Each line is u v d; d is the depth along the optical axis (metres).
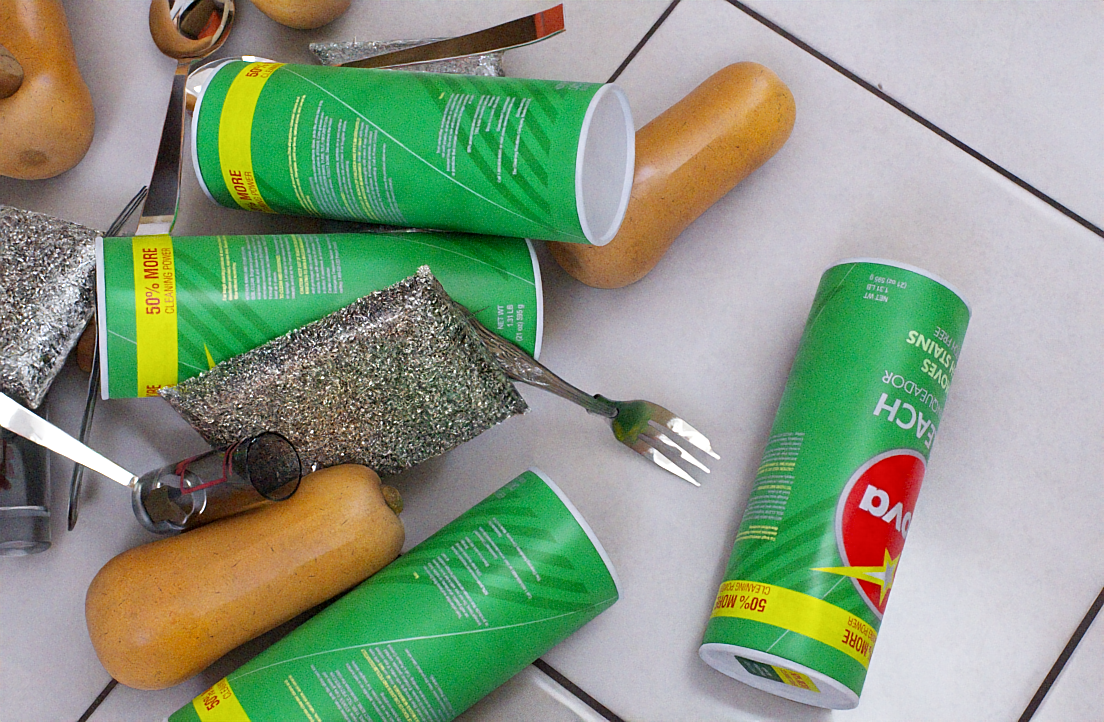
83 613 0.715
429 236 0.704
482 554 0.658
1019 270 0.772
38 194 0.779
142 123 0.792
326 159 0.694
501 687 0.706
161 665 0.661
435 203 0.686
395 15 0.813
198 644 0.664
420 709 0.649
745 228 0.777
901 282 0.698
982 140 0.794
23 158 0.748
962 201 0.783
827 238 0.776
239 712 0.638
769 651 0.648
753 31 0.812
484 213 0.681
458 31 0.810
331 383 0.661
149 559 0.669
